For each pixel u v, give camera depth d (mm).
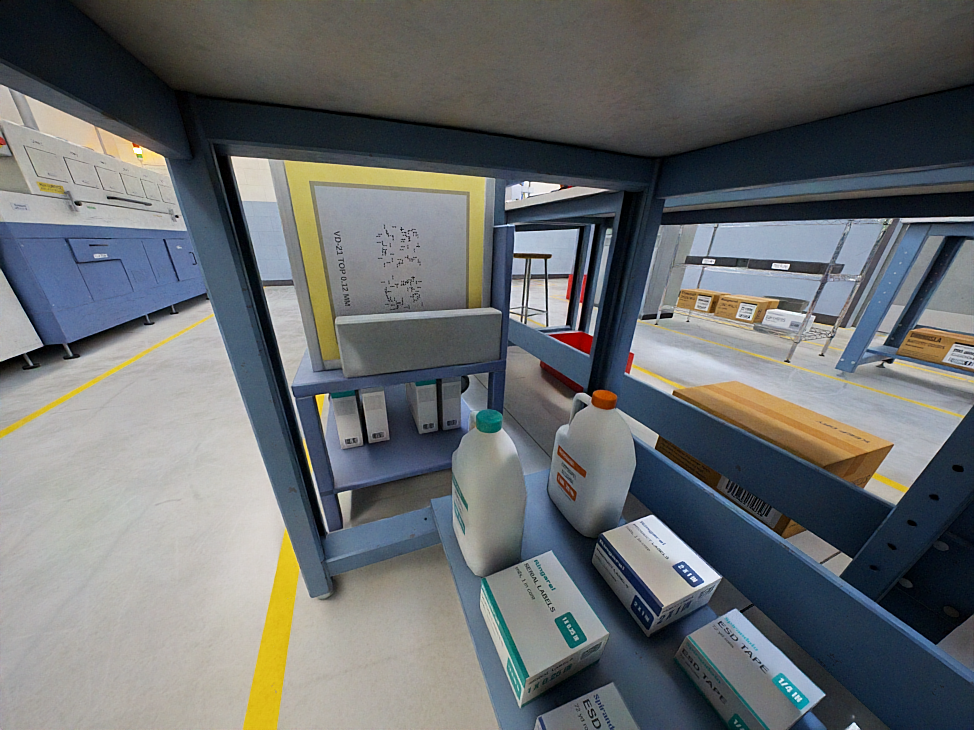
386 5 182
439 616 611
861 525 532
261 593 644
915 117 263
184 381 1596
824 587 392
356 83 275
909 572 485
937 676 311
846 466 708
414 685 514
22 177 1661
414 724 471
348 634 580
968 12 165
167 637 567
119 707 478
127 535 761
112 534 763
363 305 647
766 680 366
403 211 603
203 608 614
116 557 708
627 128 370
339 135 342
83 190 2047
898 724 341
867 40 195
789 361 2014
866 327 1683
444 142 380
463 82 271
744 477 703
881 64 220
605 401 550
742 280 3748
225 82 273
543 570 475
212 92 291
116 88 205
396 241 620
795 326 2045
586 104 309
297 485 494
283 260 4844
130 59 223
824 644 398
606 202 1004
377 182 569
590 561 569
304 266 584
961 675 296
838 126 307
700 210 1332
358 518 824
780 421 838
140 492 892
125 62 217
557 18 190
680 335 2580
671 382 1678
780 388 1637
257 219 4527
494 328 712
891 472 1024
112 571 677
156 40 212
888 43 197
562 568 479
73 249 1904
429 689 509
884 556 464
